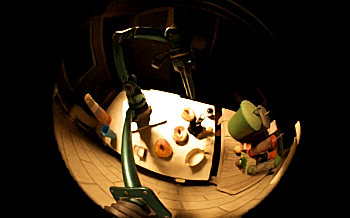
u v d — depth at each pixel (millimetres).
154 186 219
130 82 286
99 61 579
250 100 1009
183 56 191
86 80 461
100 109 315
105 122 358
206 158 342
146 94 569
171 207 73
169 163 320
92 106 245
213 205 64
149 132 413
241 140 372
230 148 345
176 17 2053
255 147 266
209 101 1811
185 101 578
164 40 203
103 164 152
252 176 161
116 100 532
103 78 812
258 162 210
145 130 418
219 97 1949
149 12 528
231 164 281
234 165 273
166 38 175
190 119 461
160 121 445
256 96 1453
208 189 242
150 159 321
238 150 296
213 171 758
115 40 121
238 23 544
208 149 375
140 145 360
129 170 68
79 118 190
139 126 410
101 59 599
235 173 236
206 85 1997
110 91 596
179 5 598
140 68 1707
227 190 131
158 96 588
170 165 314
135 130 396
